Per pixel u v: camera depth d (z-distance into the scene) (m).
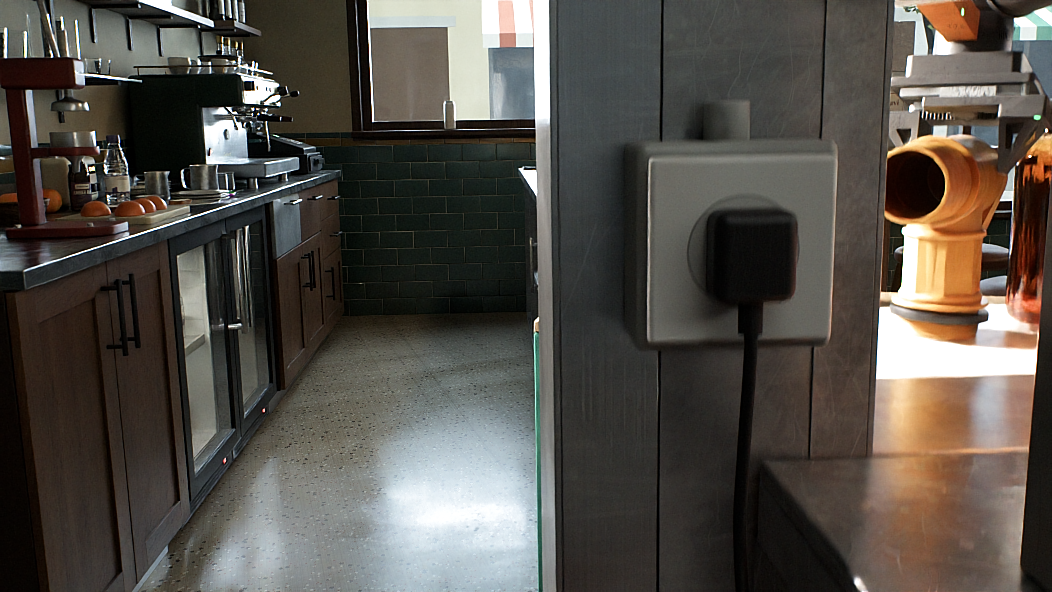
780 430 0.494
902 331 0.770
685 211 0.417
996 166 0.739
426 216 5.653
